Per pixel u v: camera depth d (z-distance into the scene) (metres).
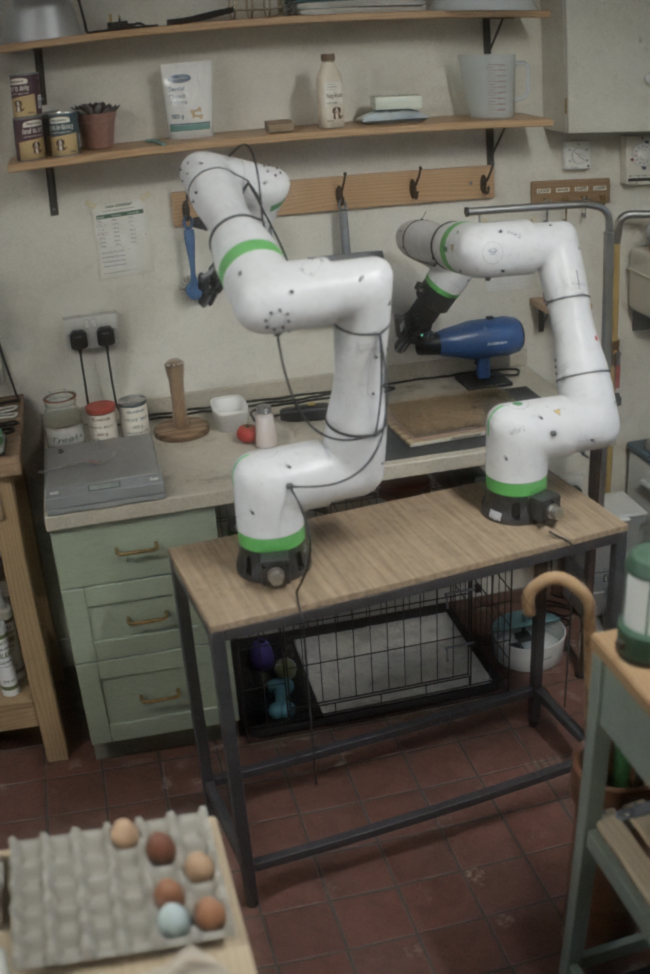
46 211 2.750
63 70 2.613
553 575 1.846
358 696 2.923
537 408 2.276
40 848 1.501
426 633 3.328
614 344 3.261
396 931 2.248
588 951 2.014
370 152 2.904
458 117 2.845
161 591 2.624
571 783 1.997
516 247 2.290
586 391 2.302
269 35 2.709
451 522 2.358
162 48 2.656
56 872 1.464
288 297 1.840
